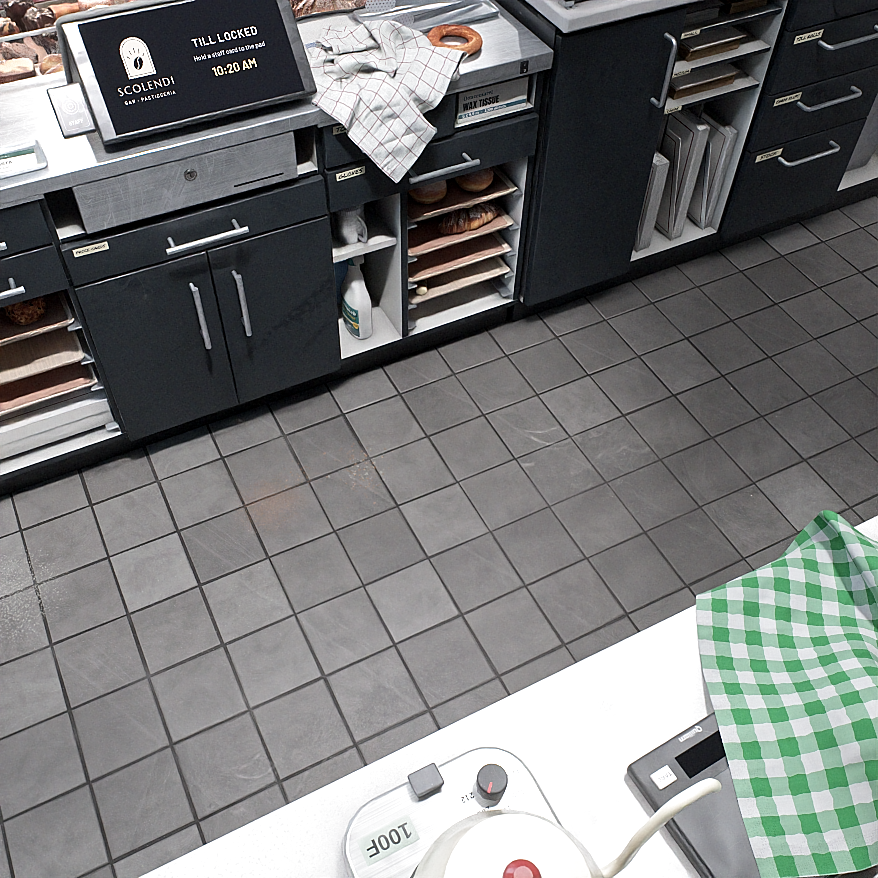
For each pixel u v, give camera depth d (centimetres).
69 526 207.5
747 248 275.0
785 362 244.6
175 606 195.1
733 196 251.2
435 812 75.8
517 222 223.2
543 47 188.3
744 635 89.1
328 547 205.0
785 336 250.9
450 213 218.8
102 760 173.9
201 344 199.5
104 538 205.7
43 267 169.2
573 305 257.6
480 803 76.3
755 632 89.4
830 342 249.8
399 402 233.2
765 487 217.8
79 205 163.6
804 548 97.2
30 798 169.1
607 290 261.8
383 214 212.0
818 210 283.7
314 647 189.5
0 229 160.2
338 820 77.5
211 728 178.3
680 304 258.6
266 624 192.7
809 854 74.2
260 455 221.4
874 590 88.4
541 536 207.9
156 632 191.1
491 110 194.9
